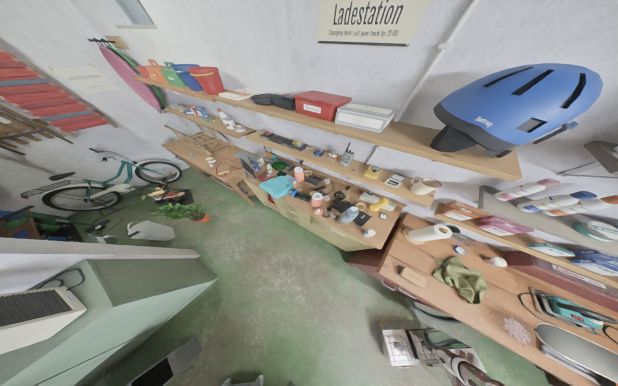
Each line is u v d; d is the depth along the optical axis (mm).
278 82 696
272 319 1162
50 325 503
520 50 316
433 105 466
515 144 318
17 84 992
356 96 564
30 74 1004
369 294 1292
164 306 928
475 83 306
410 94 474
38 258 595
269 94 643
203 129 1784
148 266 944
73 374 689
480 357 1046
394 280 700
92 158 1616
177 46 855
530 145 425
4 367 482
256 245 1574
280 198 1027
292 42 530
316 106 515
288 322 1152
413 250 803
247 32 584
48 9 1023
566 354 462
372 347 1069
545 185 427
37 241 631
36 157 1357
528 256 709
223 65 789
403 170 730
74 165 1553
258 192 1617
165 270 1007
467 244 825
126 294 685
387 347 974
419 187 624
